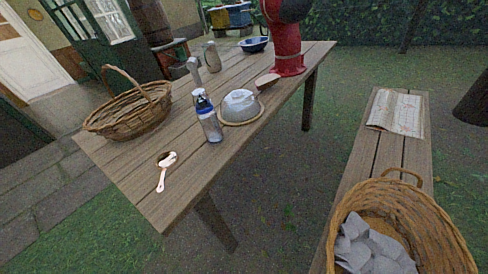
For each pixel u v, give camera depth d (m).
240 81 0.946
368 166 0.756
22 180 1.820
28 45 3.883
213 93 0.889
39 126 2.209
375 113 0.965
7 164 2.089
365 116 1.004
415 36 2.603
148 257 1.043
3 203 1.606
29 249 1.214
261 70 1.015
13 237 1.310
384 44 2.879
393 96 1.072
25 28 3.723
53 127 2.700
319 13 3.108
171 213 0.417
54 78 4.342
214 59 1.076
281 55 0.856
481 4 2.074
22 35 3.774
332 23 3.089
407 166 0.725
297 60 0.870
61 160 1.981
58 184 1.677
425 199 0.478
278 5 0.601
